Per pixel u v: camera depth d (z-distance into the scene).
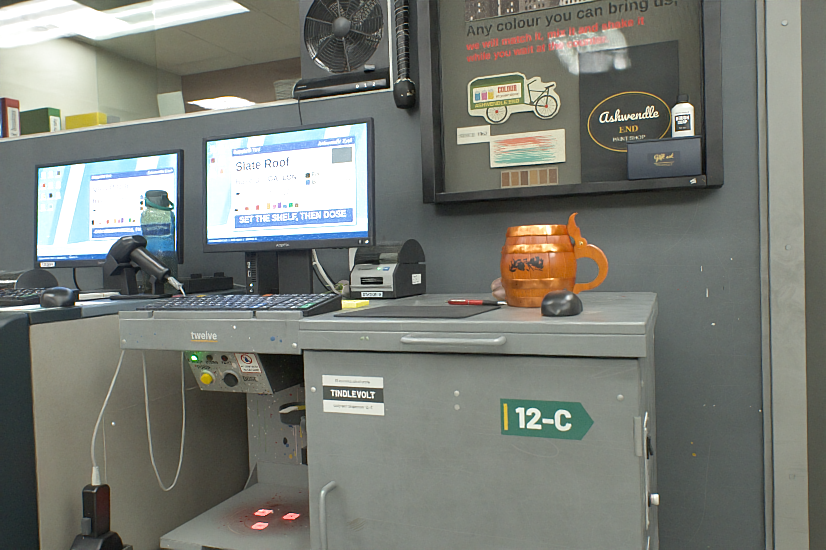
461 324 0.946
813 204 1.401
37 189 1.846
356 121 1.370
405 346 0.979
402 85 1.666
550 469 0.922
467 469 0.966
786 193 1.396
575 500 0.911
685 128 1.414
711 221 1.474
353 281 1.492
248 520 1.286
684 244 1.496
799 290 1.395
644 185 1.440
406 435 0.999
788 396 1.410
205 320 1.127
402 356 0.996
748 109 1.438
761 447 1.455
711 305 1.480
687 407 1.507
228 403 1.696
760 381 1.451
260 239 1.460
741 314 1.459
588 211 1.570
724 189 1.462
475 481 0.962
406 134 1.730
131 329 1.187
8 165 2.265
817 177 1.396
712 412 1.488
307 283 1.459
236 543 1.184
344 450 1.039
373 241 1.356
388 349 0.989
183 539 1.209
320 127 1.403
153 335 1.169
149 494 1.437
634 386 0.877
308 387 1.058
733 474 1.477
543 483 0.926
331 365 1.041
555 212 1.598
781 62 1.390
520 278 1.127
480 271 1.672
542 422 0.923
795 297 1.398
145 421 1.431
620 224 1.544
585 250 1.150
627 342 0.864
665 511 1.533
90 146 2.127
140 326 1.179
